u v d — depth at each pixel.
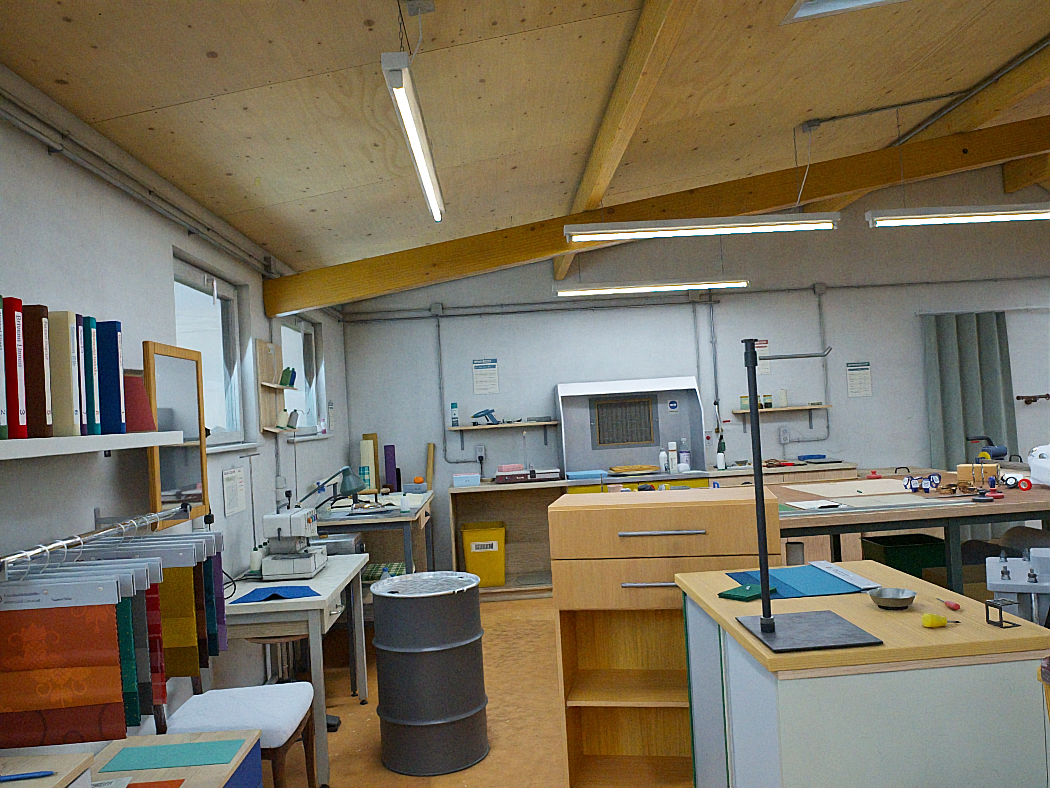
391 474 6.399
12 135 2.132
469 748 3.294
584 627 3.260
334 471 6.097
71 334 1.900
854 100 4.158
